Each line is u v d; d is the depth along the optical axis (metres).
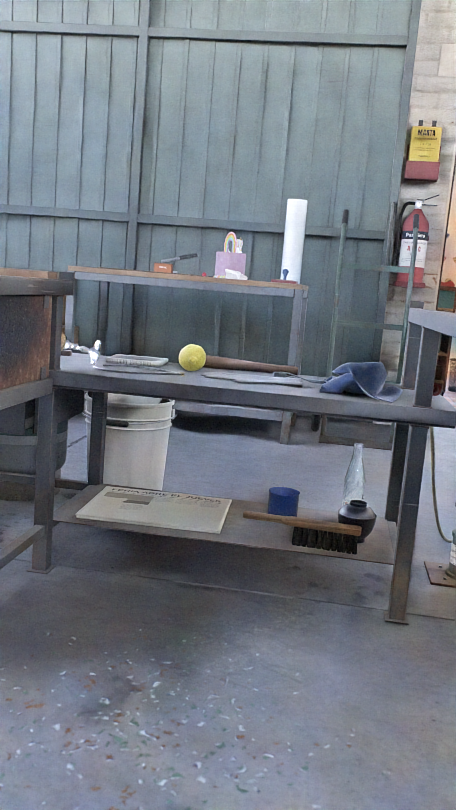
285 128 4.338
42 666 1.453
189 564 2.042
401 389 1.855
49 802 1.085
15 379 1.630
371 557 1.840
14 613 1.667
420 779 1.207
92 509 2.005
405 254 4.306
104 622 1.658
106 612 1.708
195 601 1.806
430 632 1.745
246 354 4.571
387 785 1.185
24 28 4.446
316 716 1.359
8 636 1.561
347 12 4.210
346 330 4.451
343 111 4.278
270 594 1.889
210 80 4.362
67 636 1.581
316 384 1.982
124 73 4.440
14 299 1.584
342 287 4.429
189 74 4.385
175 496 2.186
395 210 4.277
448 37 4.257
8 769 1.149
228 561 2.088
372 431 4.343
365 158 4.296
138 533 2.258
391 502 2.159
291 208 4.018
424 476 3.316
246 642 1.619
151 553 2.101
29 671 1.432
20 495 2.476
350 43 4.193
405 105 4.190
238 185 4.434
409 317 2.052
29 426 1.889
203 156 4.430
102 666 1.471
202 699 1.383
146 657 1.520
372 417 1.719
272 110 4.344
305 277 4.452
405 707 1.415
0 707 1.308
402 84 4.191
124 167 4.519
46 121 4.549
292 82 4.297
